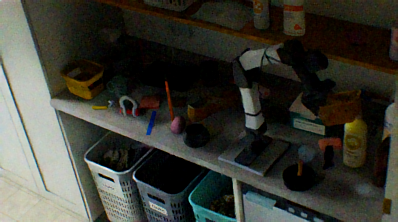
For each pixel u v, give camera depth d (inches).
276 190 91.82
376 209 86.02
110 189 128.52
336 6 96.70
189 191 118.10
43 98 120.04
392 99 98.27
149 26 125.93
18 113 130.30
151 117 109.65
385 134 92.91
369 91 102.07
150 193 119.80
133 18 127.52
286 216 97.44
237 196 100.25
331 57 89.42
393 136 73.04
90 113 112.84
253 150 96.87
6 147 144.27
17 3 106.79
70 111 115.05
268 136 100.32
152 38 127.47
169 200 116.82
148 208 124.35
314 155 96.69
